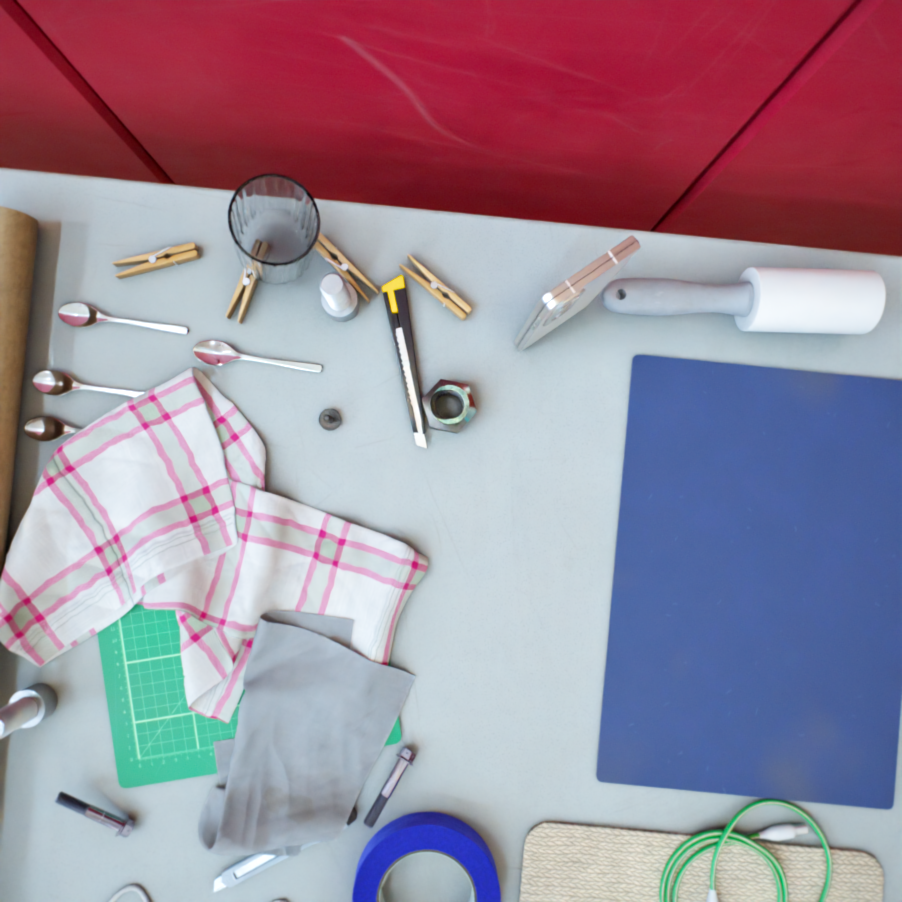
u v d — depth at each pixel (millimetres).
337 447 616
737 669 609
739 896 601
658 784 605
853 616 611
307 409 617
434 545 614
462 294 621
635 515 613
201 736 604
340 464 616
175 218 622
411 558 597
